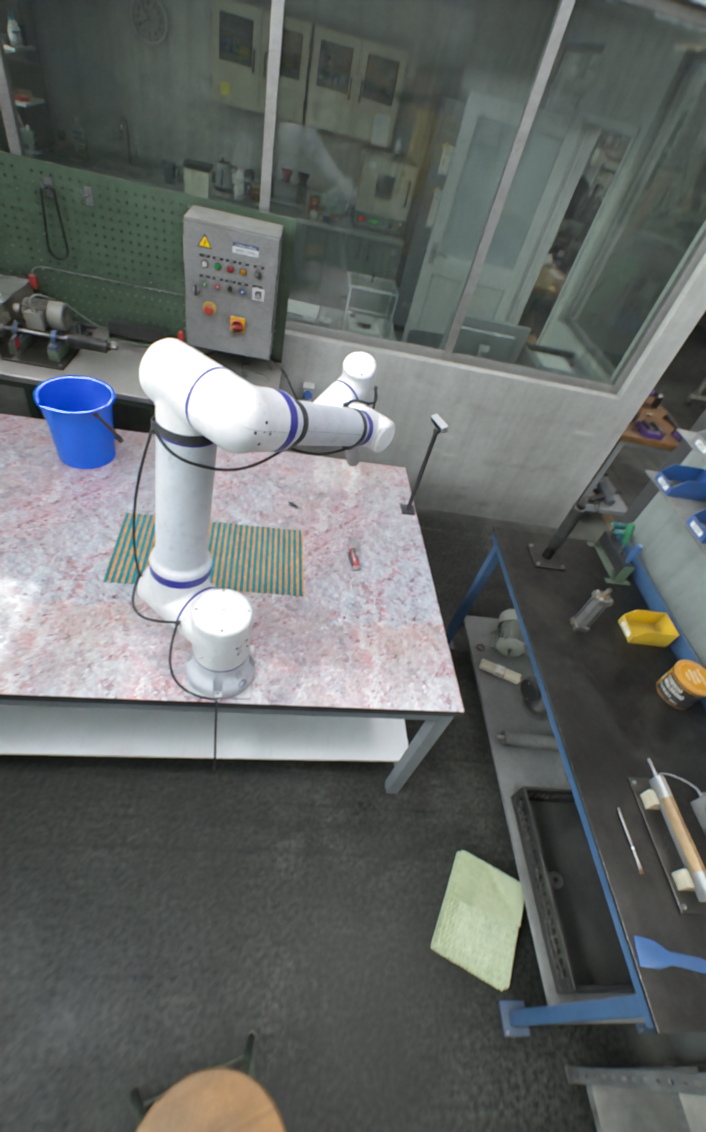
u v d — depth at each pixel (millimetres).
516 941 1857
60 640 1479
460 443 3169
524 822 1873
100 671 1439
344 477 2308
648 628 1955
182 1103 1005
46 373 2222
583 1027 1723
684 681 1651
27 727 1799
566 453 3236
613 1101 1517
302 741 1965
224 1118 1003
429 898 1896
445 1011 1679
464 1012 1687
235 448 957
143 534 1821
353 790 2113
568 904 1761
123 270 2390
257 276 2189
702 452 1702
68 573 1646
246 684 1467
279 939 1722
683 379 6541
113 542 1773
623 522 2299
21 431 2079
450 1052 1611
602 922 1743
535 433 3125
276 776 2090
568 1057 1661
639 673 1791
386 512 2194
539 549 2148
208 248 2131
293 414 1024
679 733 1646
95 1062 1444
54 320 2354
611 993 1618
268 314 2327
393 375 2840
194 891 1766
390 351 2779
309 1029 1582
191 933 1686
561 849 1885
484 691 2317
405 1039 1611
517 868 1835
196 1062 1484
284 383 2864
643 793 1444
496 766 2078
